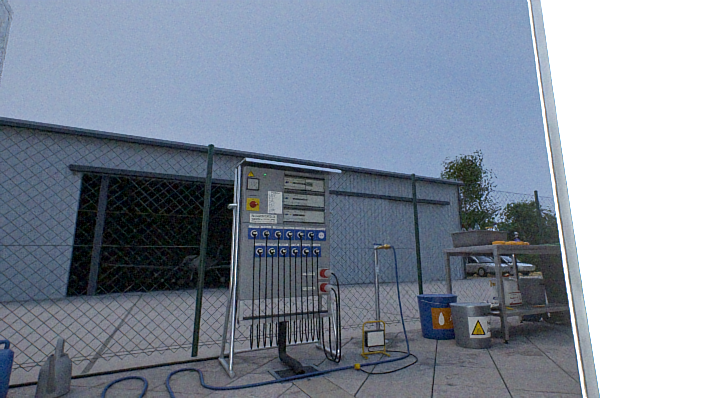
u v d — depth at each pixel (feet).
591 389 0.725
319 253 9.036
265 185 8.701
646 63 0.655
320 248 9.075
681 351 0.584
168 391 6.444
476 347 9.324
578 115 0.757
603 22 0.727
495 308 10.829
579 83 0.761
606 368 0.678
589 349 0.728
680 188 0.599
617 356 0.663
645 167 0.644
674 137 0.611
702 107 0.582
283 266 8.546
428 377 6.961
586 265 0.721
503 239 11.844
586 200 0.730
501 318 10.022
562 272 12.779
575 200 0.750
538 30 0.892
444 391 6.178
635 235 0.650
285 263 8.583
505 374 7.078
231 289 8.556
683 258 0.589
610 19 0.716
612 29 0.711
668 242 0.608
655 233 0.624
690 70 0.599
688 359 0.576
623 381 0.652
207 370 7.833
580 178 0.744
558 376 6.902
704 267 0.566
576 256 0.761
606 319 0.683
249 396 6.140
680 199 0.598
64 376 6.546
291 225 8.838
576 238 0.742
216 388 6.511
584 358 0.743
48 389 6.259
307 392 6.270
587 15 0.757
